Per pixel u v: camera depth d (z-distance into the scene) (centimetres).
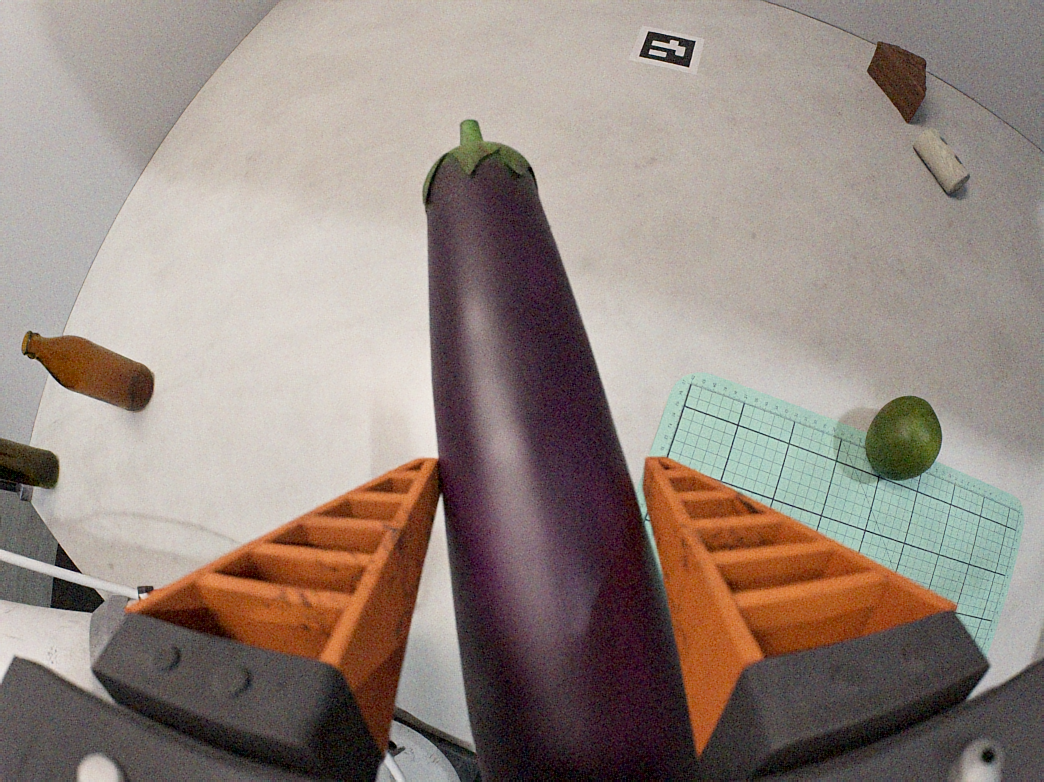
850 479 38.6
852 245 44.0
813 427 40.3
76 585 135.5
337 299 49.4
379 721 5.8
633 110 51.0
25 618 13.6
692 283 45.1
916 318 41.3
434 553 42.1
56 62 34.6
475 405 10.2
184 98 63.5
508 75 54.6
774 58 51.4
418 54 58.0
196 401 49.0
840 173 46.2
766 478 39.8
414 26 60.1
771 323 43.2
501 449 9.7
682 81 51.5
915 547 36.0
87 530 47.4
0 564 106.0
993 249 41.5
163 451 48.2
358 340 47.9
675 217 47.0
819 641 6.2
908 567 35.6
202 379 49.6
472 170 12.3
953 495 36.4
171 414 49.2
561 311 11.2
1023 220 41.7
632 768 7.1
